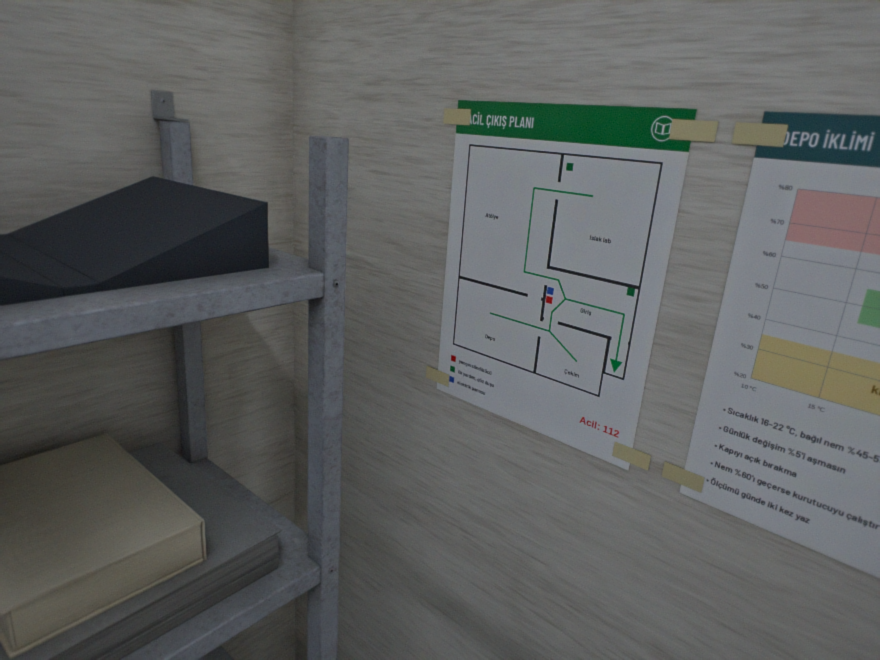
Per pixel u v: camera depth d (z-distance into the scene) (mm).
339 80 907
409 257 880
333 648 827
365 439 1031
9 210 736
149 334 907
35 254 604
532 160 715
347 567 1142
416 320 895
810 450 576
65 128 758
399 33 813
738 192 576
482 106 747
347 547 1129
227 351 1016
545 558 818
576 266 703
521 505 829
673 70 594
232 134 925
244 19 893
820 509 580
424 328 887
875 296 520
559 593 814
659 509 693
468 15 737
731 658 670
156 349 921
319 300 662
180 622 663
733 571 650
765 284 575
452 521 926
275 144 984
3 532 629
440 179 814
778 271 565
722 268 599
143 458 876
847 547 571
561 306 726
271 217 1014
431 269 856
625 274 665
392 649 1095
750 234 575
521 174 728
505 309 782
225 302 568
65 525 646
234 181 947
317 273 644
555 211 707
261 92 943
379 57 845
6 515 655
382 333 951
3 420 789
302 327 1091
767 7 533
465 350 841
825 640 601
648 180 629
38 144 741
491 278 788
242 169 952
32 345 455
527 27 688
